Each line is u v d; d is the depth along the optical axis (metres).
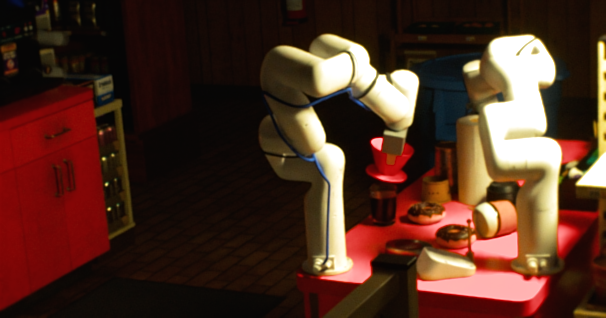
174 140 7.369
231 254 5.805
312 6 8.789
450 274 2.873
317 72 2.656
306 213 2.953
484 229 3.133
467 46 8.336
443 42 7.924
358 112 8.533
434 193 3.442
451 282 2.855
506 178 2.817
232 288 5.365
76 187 5.417
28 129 5.099
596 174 2.821
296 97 2.756
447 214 3.354
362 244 3.160
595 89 8.013
